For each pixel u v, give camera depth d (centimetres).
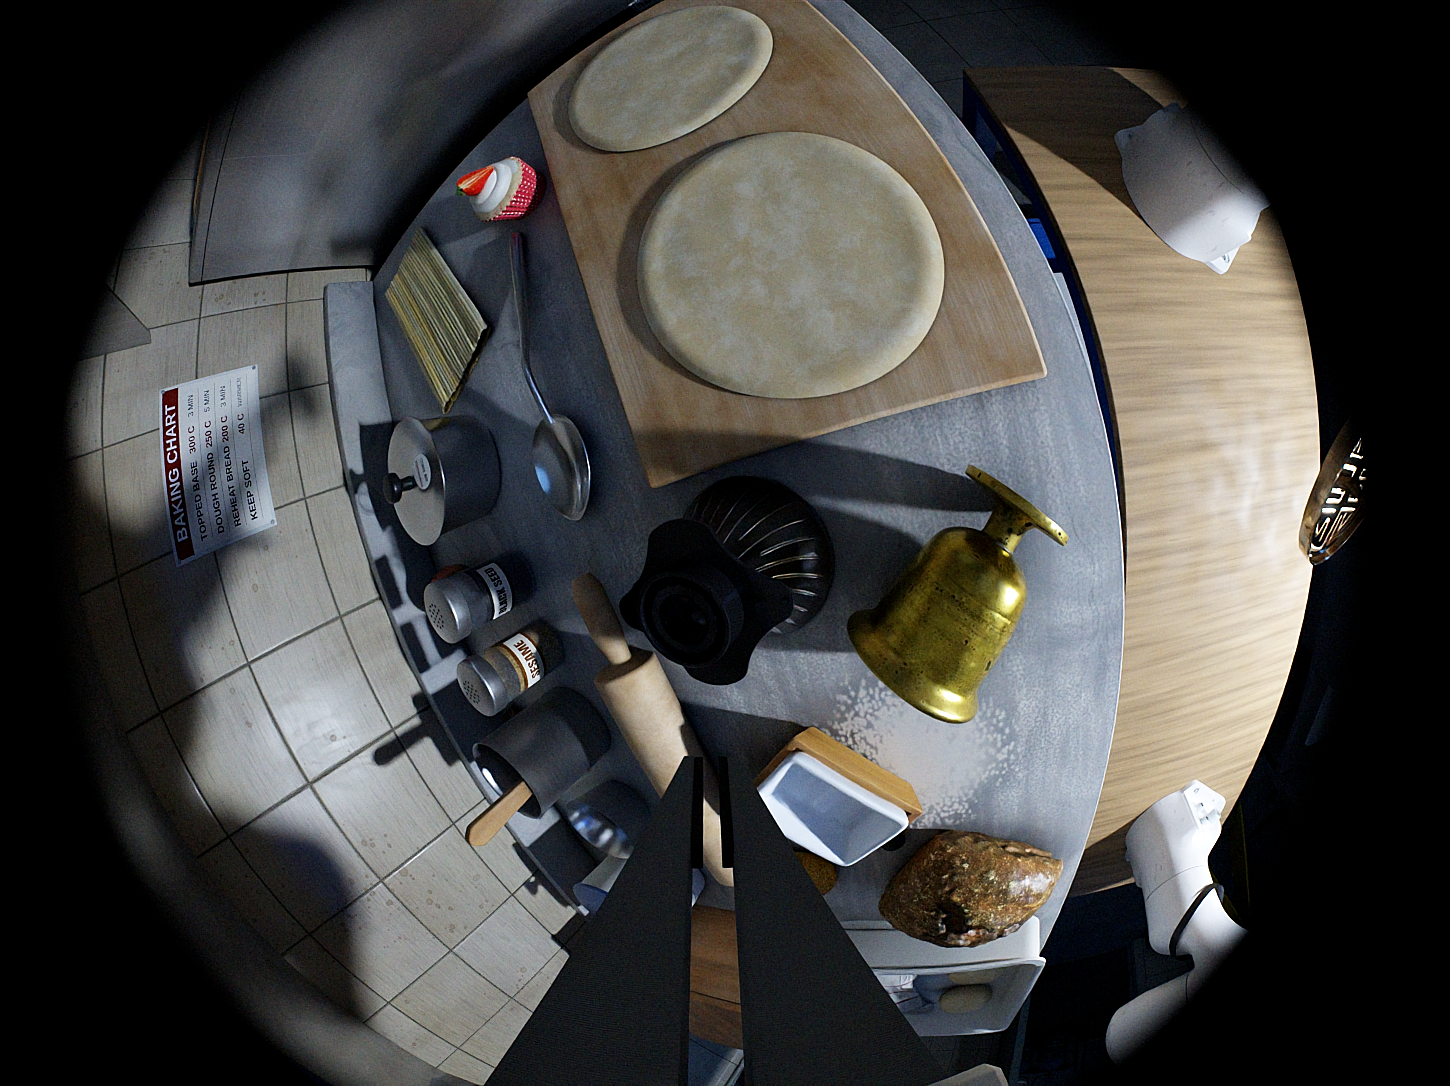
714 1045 63.5
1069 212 23.6
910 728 30.4
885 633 22.1
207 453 25.7
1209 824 22.4
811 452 28.2
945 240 18.6
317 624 38.1
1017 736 26.5
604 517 37.0
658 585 25.9
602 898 41.1
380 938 28.3
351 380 43.5
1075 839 25.1
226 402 27.7
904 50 57.5
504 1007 35.8
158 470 19.2
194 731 19.4
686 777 9.1
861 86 15.9
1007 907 22.3
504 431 39.6
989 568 18.9
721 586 23.3
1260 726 20.6
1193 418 23.3
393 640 47.1
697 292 25.8
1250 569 21.5
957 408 23.2
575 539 39.2
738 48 17.0
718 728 38.5
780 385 25.5
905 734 30.7
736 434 28.1
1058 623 23.4
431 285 38.3
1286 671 17.7
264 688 29.7
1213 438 22.2
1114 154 16.7
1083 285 26.3
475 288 36.6
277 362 34.5
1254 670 21.7
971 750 28.5
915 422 24.7
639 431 31.1
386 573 46.1
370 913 29.3
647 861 6.2
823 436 27.6
